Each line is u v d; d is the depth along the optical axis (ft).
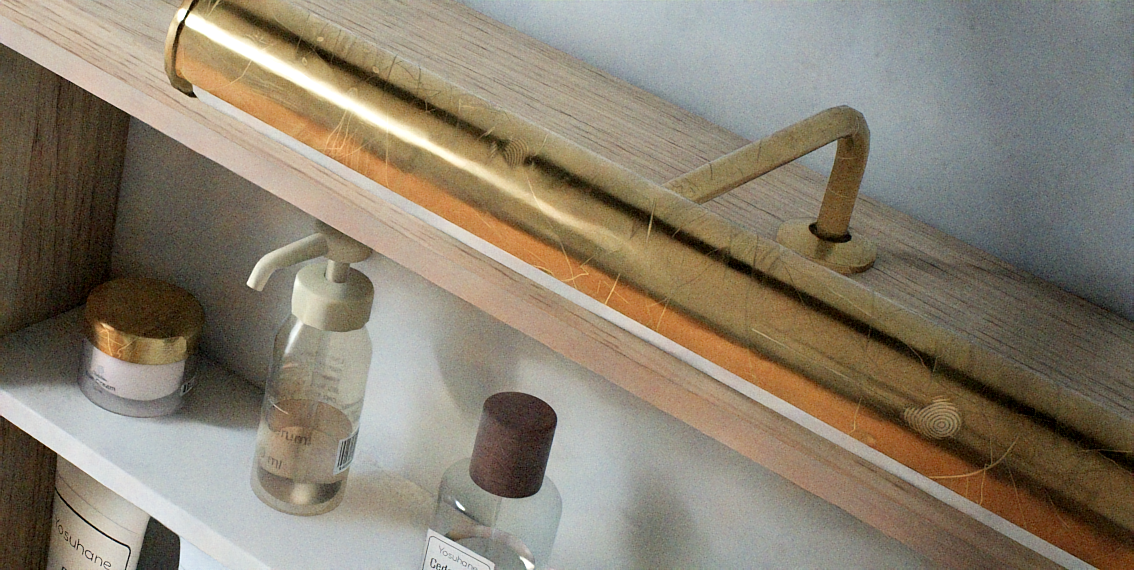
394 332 3.190
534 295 2.488
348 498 3.188
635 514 3.006
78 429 3.234
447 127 2.192
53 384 3.319
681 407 2.416
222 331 3.408
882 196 2.712
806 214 2.636
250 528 3.098
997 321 2.487
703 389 2.379
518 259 2.162
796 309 1.996
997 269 2.589
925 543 2.271
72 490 3.468
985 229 2.639
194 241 3.395
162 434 3.253
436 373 3.161
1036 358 2.431
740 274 2.028
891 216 2.662
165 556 3.627
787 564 2.874
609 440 3.001
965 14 2.584
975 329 2.465
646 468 2.975
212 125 2.728
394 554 3.095
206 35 2.338
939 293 2.522
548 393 3.045
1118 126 2.506
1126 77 2.486
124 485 3.172
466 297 2.563
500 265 2.506
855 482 2.304
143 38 2.776
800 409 2.002
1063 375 2.409
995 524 1.919
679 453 2.935
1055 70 2.535
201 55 2.342
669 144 2.738
